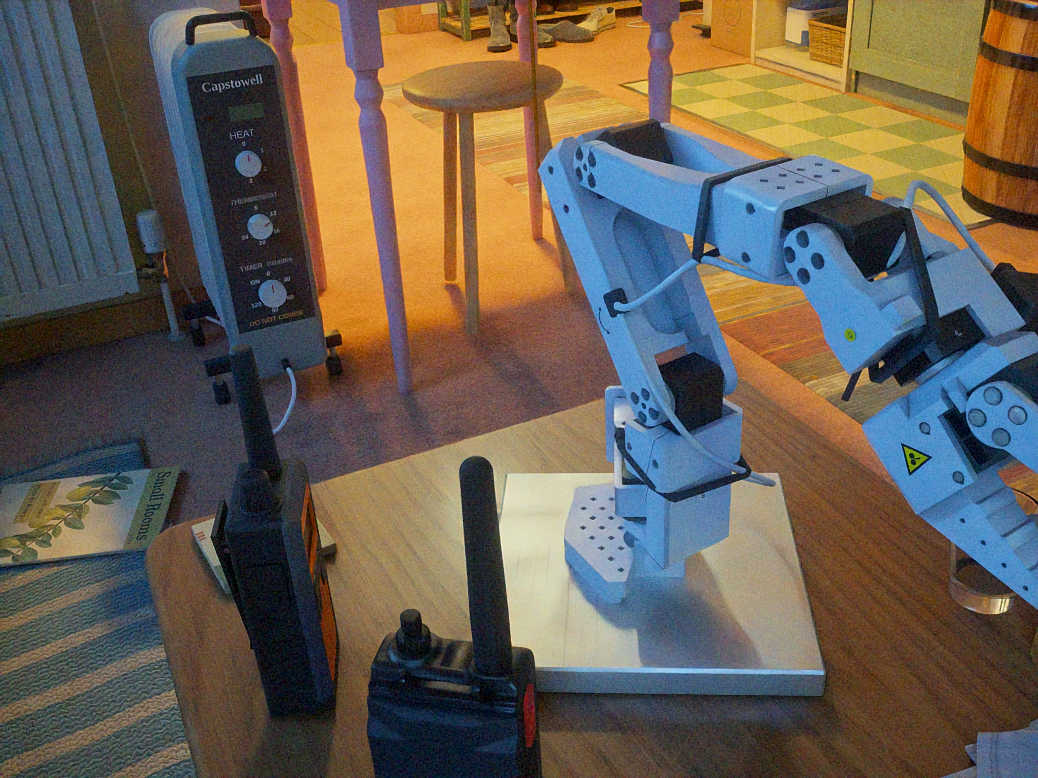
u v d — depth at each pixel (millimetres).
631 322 498
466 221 1947
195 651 582
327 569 638
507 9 4797
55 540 1518
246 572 484
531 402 1823
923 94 3193
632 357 500
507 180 2857
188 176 1811
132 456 1718
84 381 1979
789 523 624
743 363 1903
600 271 500
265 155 1607
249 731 529
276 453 503
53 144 1836
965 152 2480
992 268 441
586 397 1827
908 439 377
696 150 479
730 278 2217
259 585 489
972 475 362
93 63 1898
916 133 3036
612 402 619
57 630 1365
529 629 557
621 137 480
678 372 507
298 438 1760
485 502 356
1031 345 358
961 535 377
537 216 2445
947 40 3022
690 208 434
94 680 1281
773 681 524
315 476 1658
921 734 505
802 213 394
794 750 501
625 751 506
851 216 385
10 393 1953
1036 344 360
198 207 1793
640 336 499
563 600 575
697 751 504
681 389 498
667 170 448
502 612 381
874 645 558
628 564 576
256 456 496
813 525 650
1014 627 564
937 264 382
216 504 1606
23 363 2058
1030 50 2215
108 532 1527
